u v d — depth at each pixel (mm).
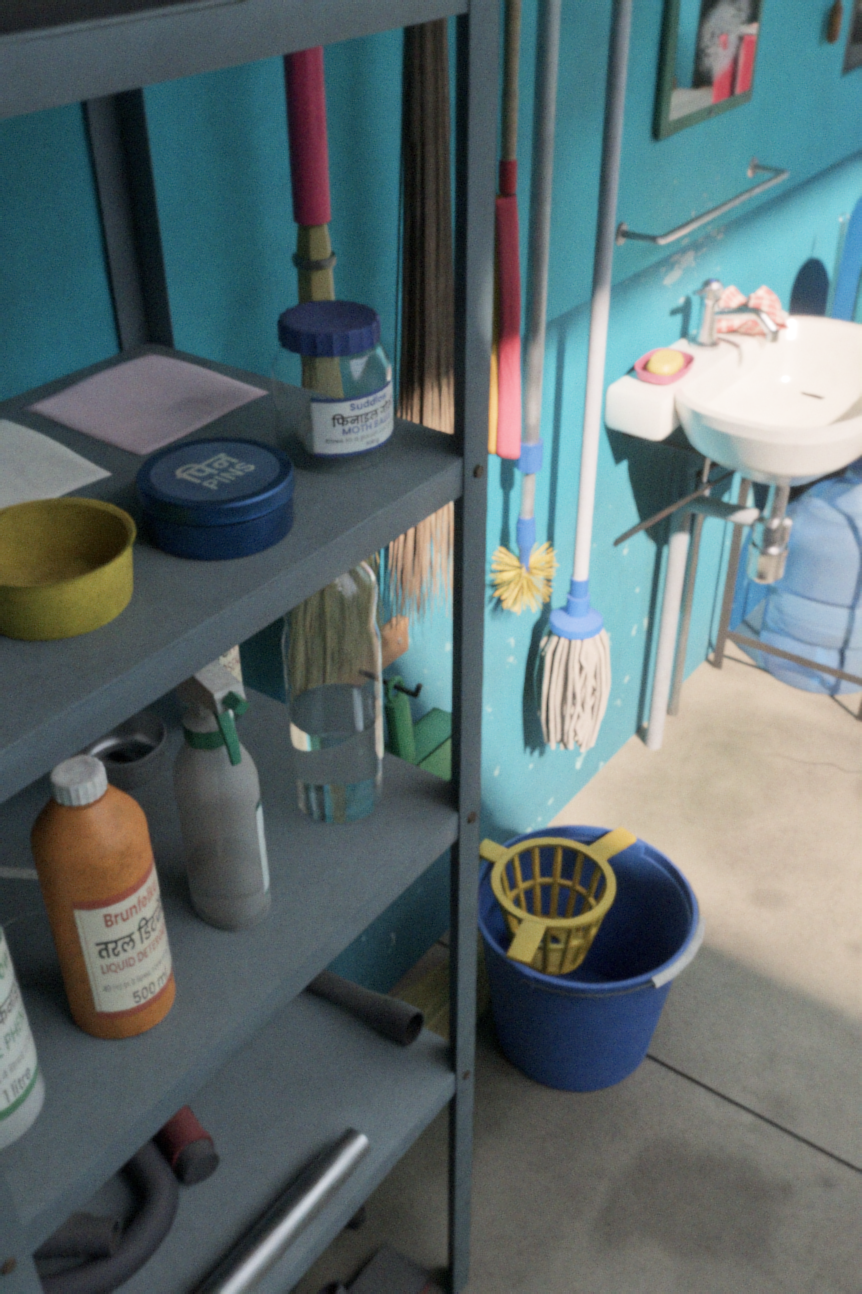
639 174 1746
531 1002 1704
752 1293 1579
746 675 2649
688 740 2473
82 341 1059
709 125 1870
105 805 827
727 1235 1642
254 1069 1326
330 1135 1262
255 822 955
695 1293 1579
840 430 1759
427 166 1208
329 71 1189
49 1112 868
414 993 1915
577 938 1853
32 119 951
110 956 868
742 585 2732
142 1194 1189
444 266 1282
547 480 1827
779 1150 1742
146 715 1179
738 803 2323
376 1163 1237
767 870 2182
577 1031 1710
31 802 1128
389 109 1277
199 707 898
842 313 2667
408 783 1147
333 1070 1325
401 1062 1333
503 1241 1636
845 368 2074
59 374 1051
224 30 611
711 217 1827
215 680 881
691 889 1773
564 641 1867
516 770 2083
